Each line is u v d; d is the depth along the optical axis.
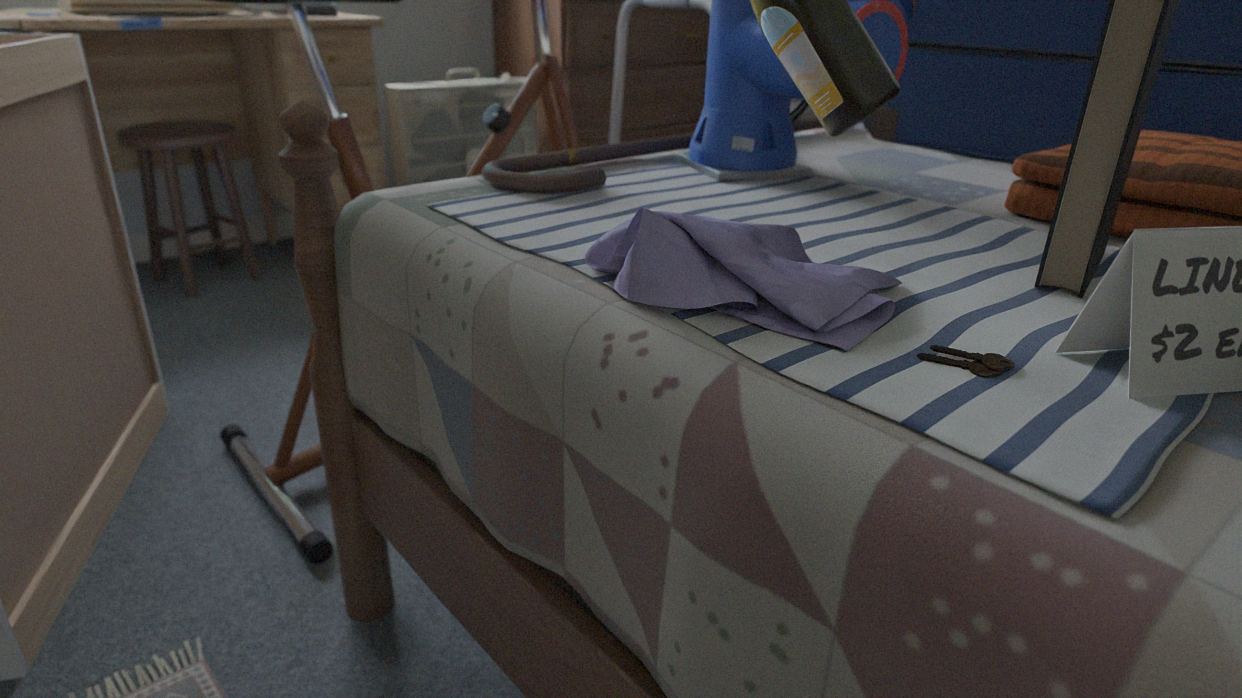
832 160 1.193
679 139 1.194
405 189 0.951
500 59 3.118
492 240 0.778
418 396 0.861
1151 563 0.358
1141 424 0.468
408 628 1.158
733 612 0.515
